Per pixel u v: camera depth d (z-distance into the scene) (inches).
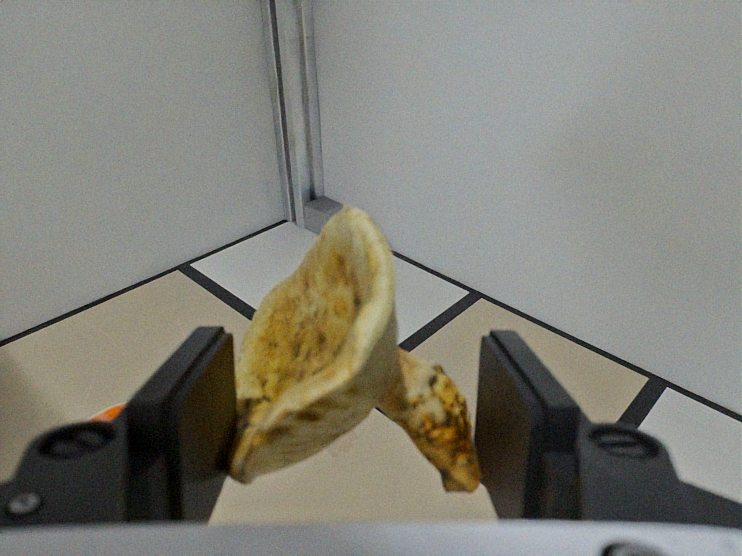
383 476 16.05
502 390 4.06
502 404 4.05
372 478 15.99
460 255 23.58
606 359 20.25
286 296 5.40
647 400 18.60
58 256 21.18
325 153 26.88
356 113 24.27
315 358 4.72
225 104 23.87
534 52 17.68
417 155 22.87
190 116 22.90
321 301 4.83
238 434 4.85
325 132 26.22
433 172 22.66
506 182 20.44
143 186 22.58
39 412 18.02
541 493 3.42
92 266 22.32
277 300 5.46
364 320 3.60
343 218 4.44
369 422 17.71
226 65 23.20
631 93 16.22
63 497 2.52
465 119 20.51
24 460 2.80
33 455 2.84
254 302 22.99
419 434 4.80
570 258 19.94
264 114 25.55
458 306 22.85
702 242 16.62
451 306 22.85
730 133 14.97
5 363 19.90
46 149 19.45
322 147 26.84
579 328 20.97
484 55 18.91
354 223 4.23
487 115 19.80
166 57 21.25
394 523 1.99
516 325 21.84
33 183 19.56
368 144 24.57
